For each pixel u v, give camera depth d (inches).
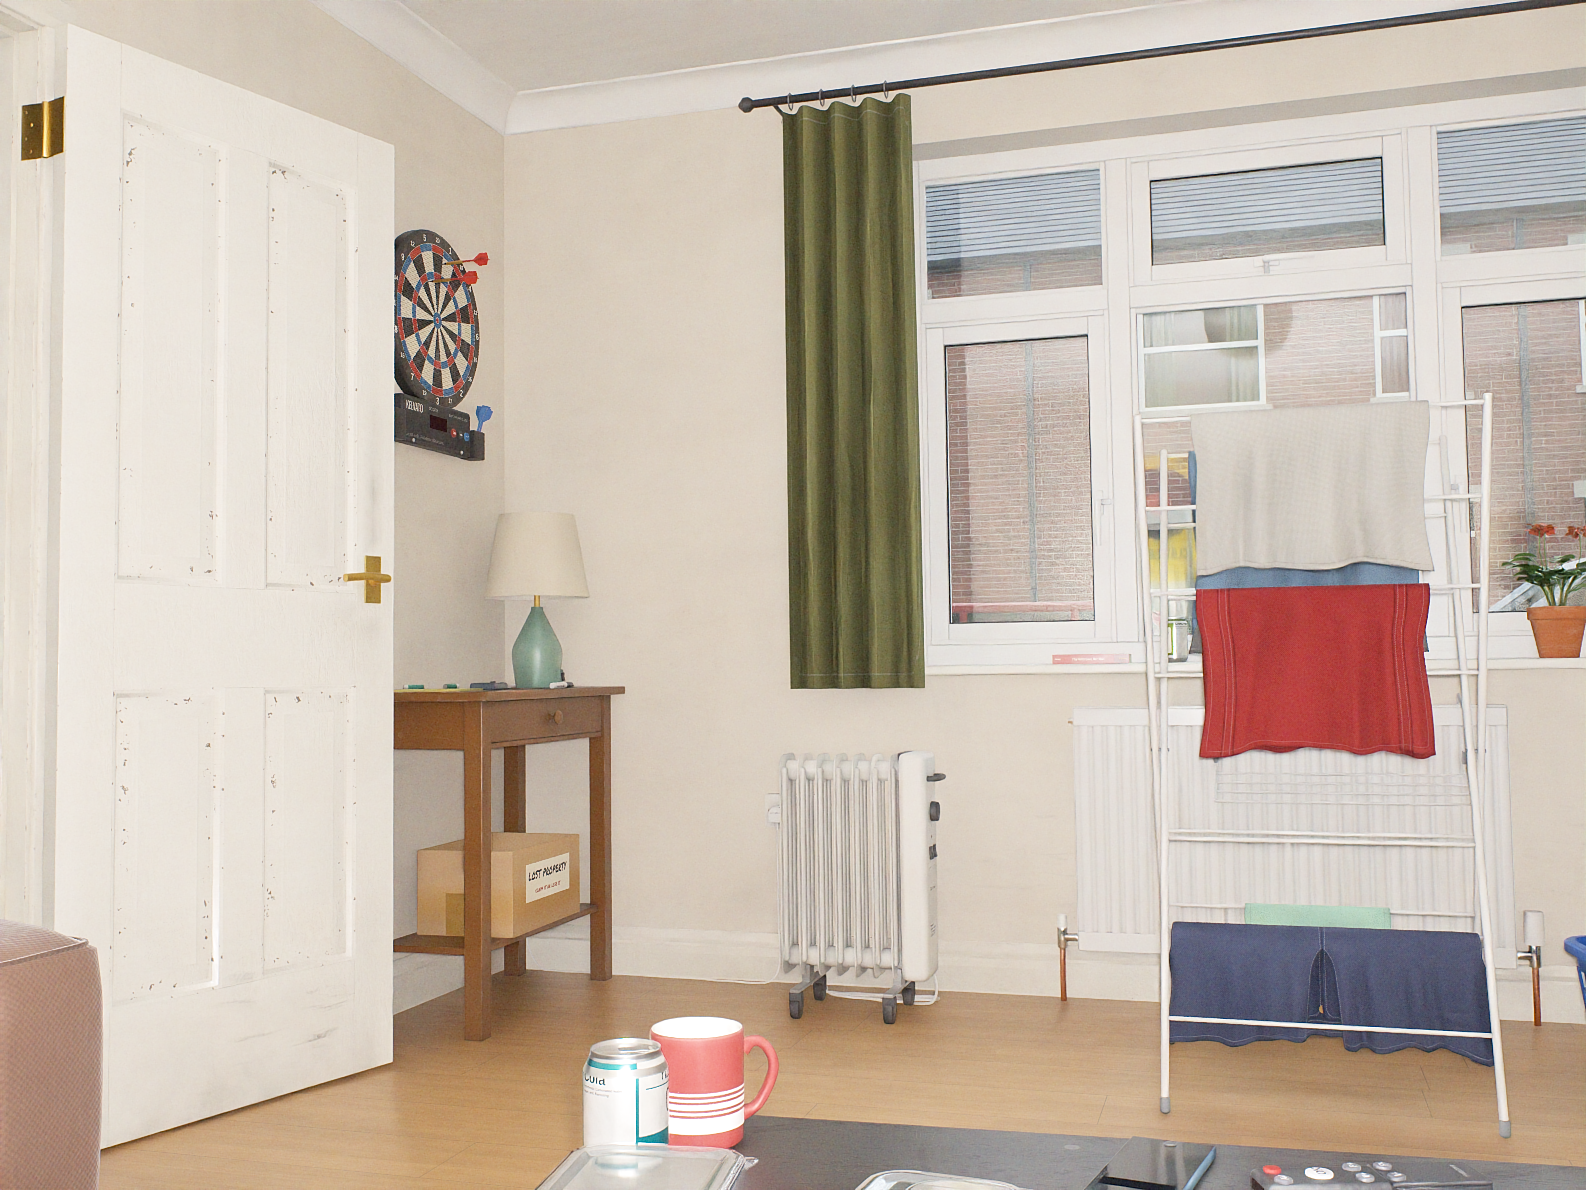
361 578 122.18
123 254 108.50
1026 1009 143.96
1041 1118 109.36
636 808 164.14
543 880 147.46
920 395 162.38
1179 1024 113.88
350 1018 122.51
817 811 143.47
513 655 158.92
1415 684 110.67
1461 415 147.18
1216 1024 113.76
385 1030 125.55
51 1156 57.35
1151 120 152.57
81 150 105.58
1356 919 121.08
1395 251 149.72
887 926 155.34
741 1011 144.60
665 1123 45.79
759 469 161.93
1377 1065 122.53
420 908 143.34
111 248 107.22
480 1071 124.10
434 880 143.11
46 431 105.49
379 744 126.26
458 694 135.10
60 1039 57.91
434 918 142.91
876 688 148.67
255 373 117.24
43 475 105.19
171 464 110.84
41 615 104.65
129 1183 97.81
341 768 123.27
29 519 104.61
